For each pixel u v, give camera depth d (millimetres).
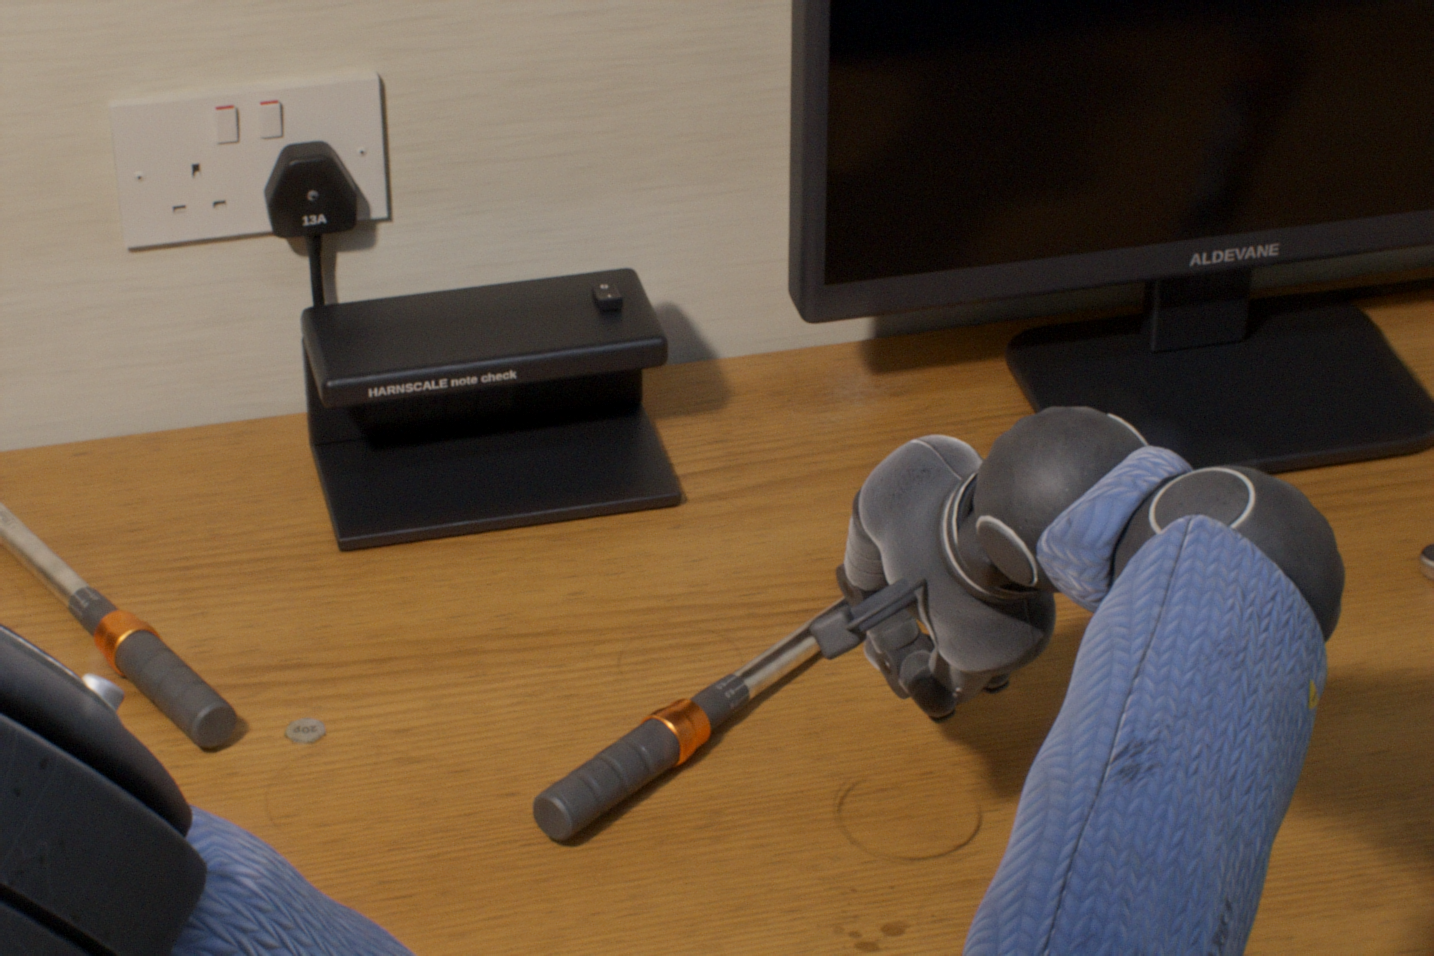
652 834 1679
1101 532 1368
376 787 1709
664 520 1905
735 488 1931
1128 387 1992
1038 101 1863
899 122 1849
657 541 1888
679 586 1852
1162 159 1902
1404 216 1963
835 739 1741
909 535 1529
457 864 1660
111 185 1908
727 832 1680
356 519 1886
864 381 2025
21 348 1949
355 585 1853
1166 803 1212
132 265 1937
